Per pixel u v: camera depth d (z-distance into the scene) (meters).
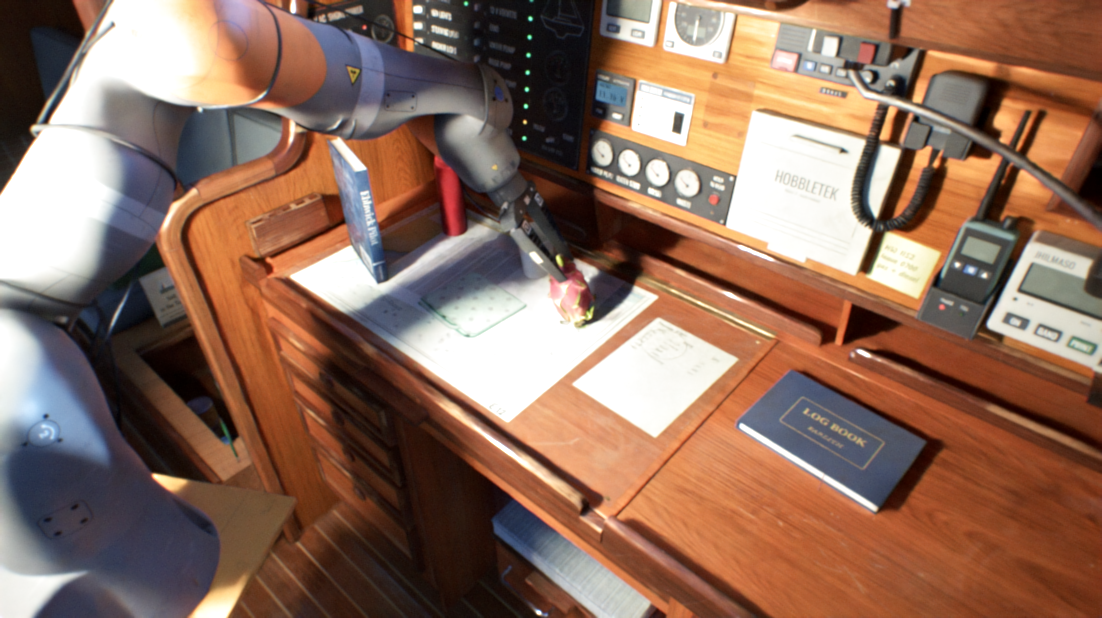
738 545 0.854
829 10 0.624
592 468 0.954
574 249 1.403
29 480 0.645
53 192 0.648
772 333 1.181
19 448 0.625
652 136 1.121
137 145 0.685
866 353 1.096
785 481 0.931
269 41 0.704
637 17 1.045
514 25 1.226
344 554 1.782
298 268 1.362
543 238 1.324
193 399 2.036
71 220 0.653
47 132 0.673
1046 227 0.802
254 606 1.671
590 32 1.123
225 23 0.667
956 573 0.820
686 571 0.799
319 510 1.846
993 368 1.104
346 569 1.748
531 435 1.004
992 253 0.813
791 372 1.079
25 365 0.634
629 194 1.197
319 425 1.542
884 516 0.885
